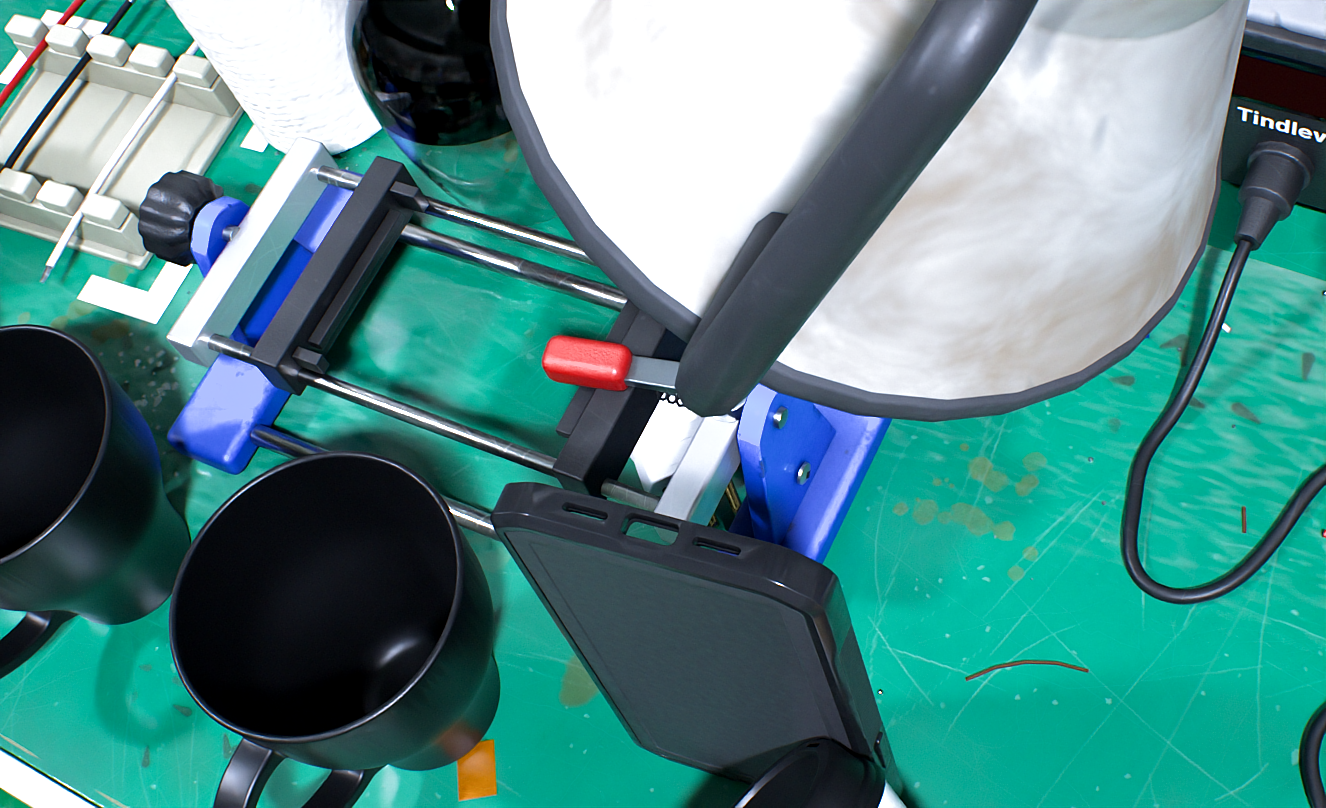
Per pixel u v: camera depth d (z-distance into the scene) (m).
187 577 0.526
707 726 0.513
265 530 0.548
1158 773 0.525
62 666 0.634
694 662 0.466
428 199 0.612
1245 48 0.539
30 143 0.759
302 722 0.551
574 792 0.566
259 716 0.535
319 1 0.655
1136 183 0.333
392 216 0.606
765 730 0.495
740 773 0.544
